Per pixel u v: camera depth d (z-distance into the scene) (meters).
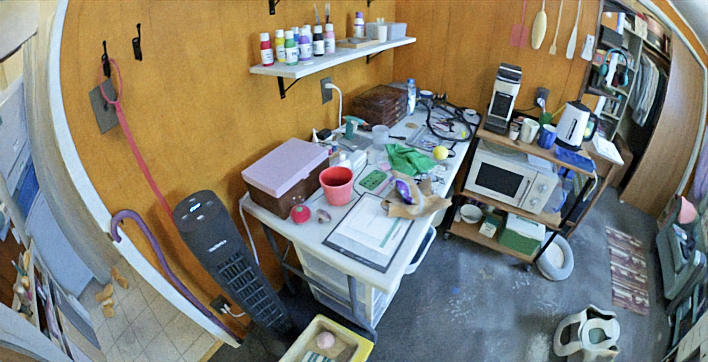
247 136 0.773
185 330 0.996
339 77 1.102
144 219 0.508
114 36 0.284
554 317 1.103
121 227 0.441
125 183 0.437
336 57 0.729
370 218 0.748
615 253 1.383
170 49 0.441
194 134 0.595
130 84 0.380
